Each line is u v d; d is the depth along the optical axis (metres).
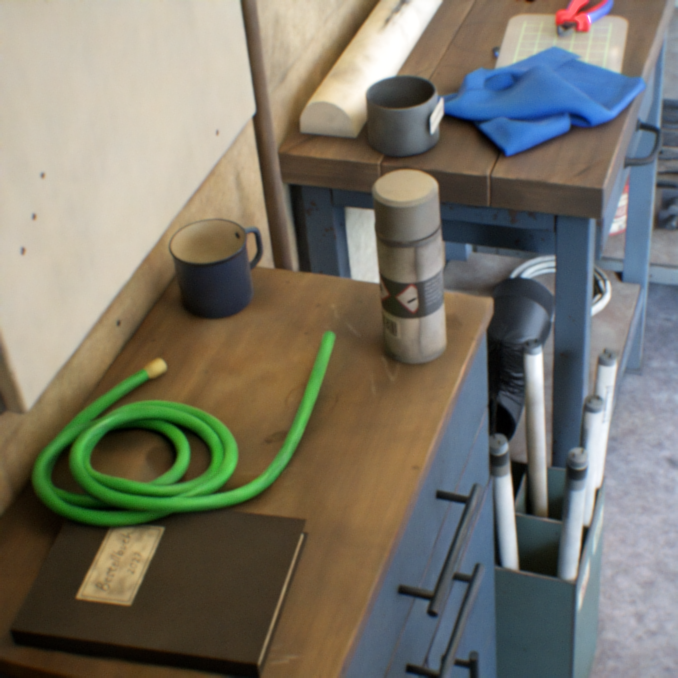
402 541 1.220
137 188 1.003
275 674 1.070
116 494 1.178
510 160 1.683
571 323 1.795
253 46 1.485
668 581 2.241
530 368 1.785
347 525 1.191
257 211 1.733
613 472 2.451
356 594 1.128
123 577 1.138
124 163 0.978
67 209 0.910
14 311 0.865
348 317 1.427
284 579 1.122
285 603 1.126
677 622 2.174
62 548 1.172
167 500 1.173
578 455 1.604
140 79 0.982
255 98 1.528
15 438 1.246
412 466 1.242
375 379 1.344
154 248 1.464
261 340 1.409
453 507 1.415
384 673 1.230
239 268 1.416
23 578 1.174
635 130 2.015
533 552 1.892
